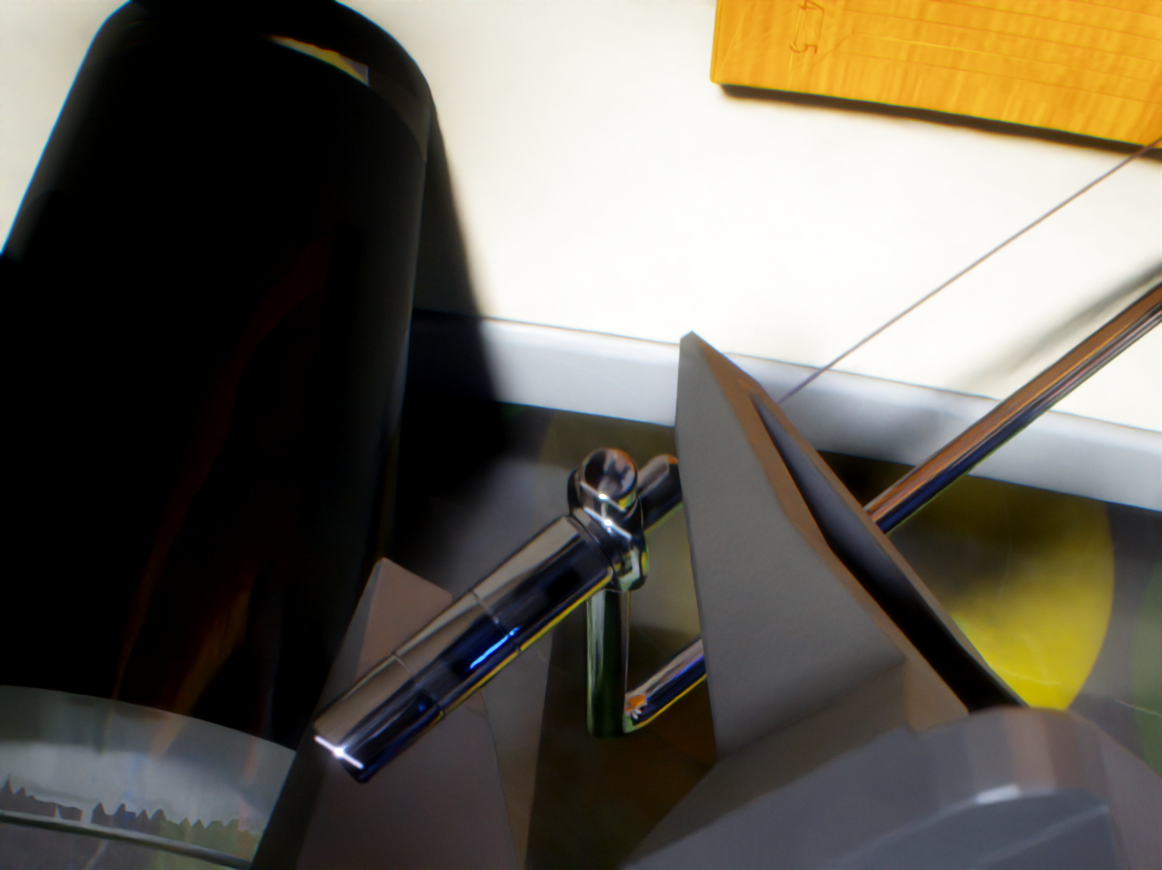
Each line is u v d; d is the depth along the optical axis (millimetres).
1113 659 408
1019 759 79
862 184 287
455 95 273
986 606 407
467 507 396
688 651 224
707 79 263
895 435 380
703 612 124
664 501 155
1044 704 403
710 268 322
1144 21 212
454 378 375
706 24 248
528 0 246
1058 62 225
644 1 244
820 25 224
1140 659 409
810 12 222
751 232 307
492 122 280
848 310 331
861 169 283
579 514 154
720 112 271
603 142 283
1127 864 78
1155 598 414
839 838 84
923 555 408
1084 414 361
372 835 162
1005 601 408
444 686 152
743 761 106
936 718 92
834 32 225
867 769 84
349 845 159
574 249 320
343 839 159
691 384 144
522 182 298
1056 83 229
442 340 358
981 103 237
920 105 240
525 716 386
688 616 397
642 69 262
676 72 262
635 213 305
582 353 359
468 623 152
